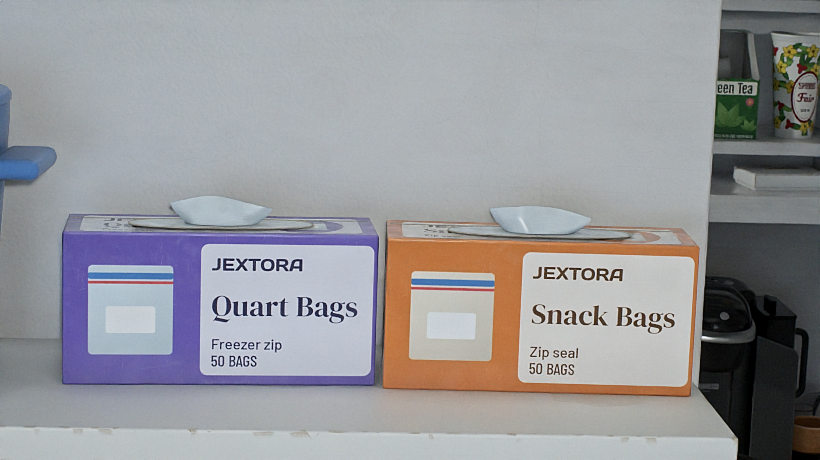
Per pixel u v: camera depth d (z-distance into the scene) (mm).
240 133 1223
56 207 1225
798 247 3807
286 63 1217
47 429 1039
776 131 3553
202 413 1076
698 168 1244
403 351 1137
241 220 1144
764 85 3738
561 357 1141
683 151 1242
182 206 1140
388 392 1134
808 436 3472
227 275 1126
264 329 1134
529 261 1130
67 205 1225
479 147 1233
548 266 1131
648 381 1144
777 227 3797
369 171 1232
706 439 1062
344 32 1215
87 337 1123
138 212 1228
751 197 3468
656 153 1241
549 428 1069
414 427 1062
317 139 1226
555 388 1144
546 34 1223
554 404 1120
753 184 3527
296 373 1141
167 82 1214
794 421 3543
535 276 1132
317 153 1228
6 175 1077
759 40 3721
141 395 1109
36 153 1103
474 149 1234
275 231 1136
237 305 1130
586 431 1066
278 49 1215
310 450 1050
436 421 1076
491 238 1138
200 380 1135
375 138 1229
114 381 1129
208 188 1228
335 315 1137
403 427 1062
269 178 1229
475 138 1232
